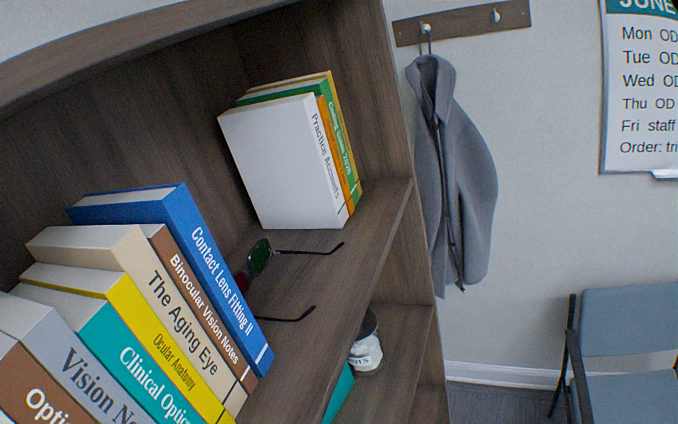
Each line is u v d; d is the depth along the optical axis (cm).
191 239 33.7
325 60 66.1
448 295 166.8
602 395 121.8
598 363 156.8
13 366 19.8
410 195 76.0
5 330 21.9
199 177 62.1
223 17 25.0
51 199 40.1
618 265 126.9
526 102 109.4
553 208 125.4
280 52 68.2
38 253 33.9
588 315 118.6
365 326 75.4
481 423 172.6
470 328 173.6
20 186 36.8
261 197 67.4
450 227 135.9
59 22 42.9
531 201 127.2
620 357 149.9
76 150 42.9
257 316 50.9
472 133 112.2
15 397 19.6
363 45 62.1
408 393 73.8
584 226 124.3
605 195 115.2
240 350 41.1
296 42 66.0
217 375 37.1
